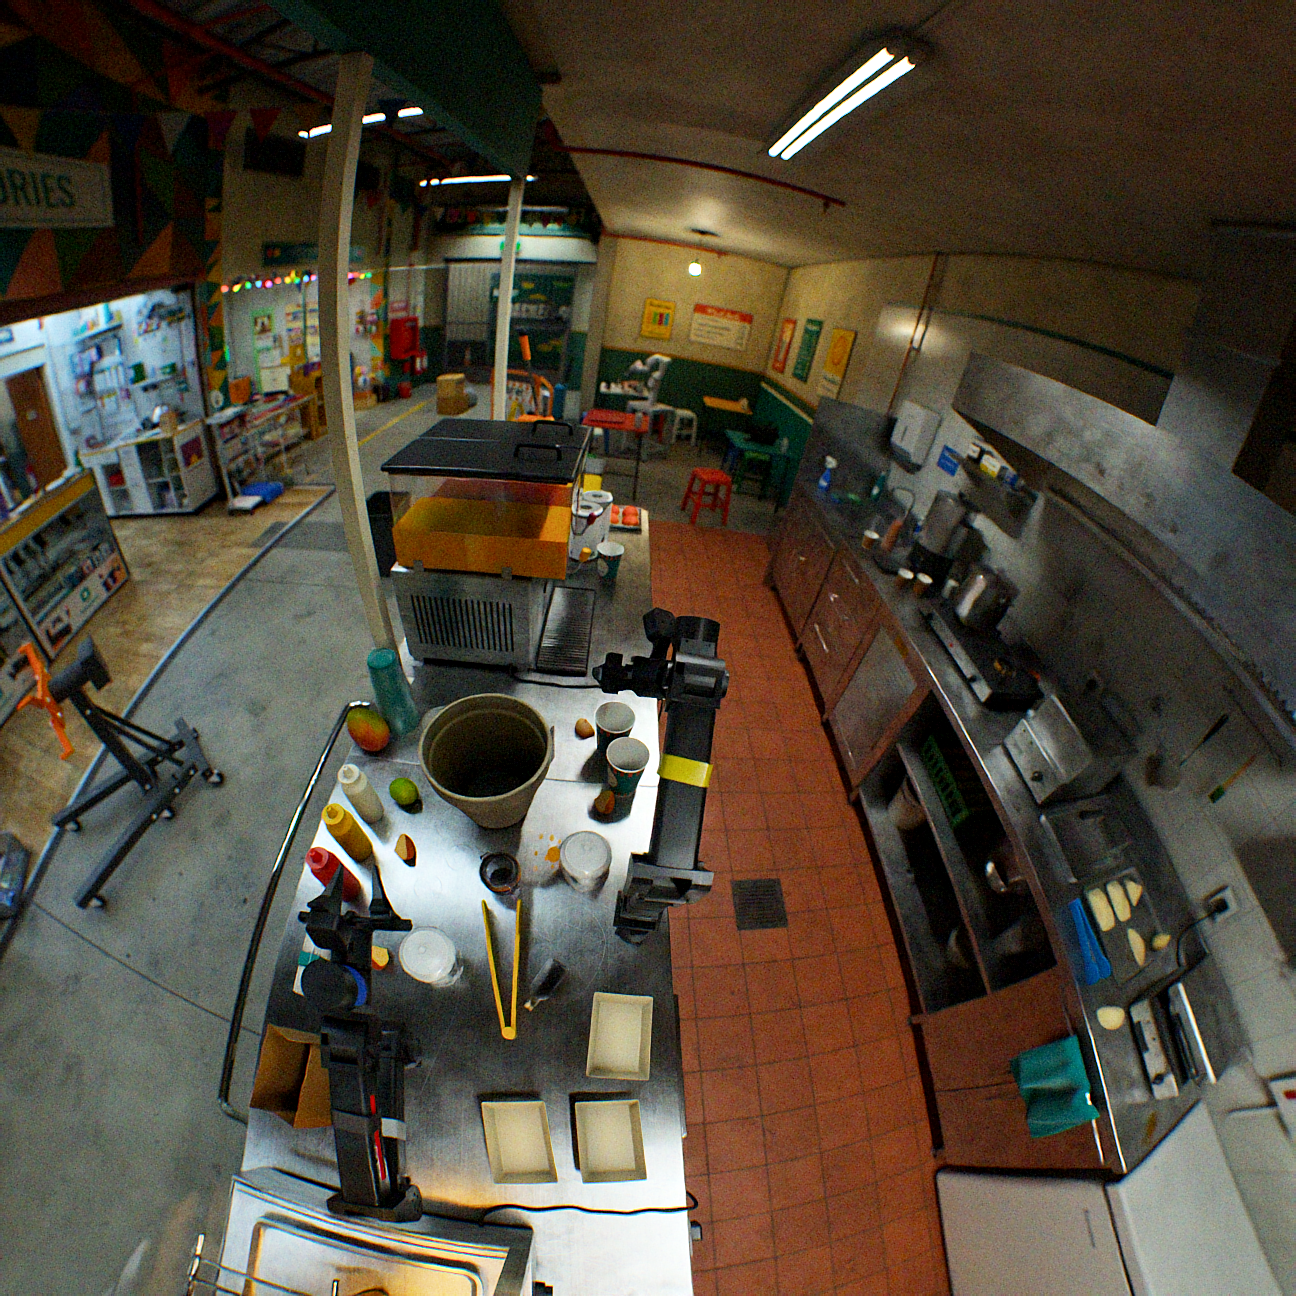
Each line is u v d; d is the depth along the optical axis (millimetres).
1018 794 1185
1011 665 1570
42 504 1266
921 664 1653
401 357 6146
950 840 1471
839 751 2413
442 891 762
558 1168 418
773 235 3229
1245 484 429
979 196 1089
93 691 1545
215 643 2130
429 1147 394
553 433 1119
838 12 362
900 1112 1028
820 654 2584
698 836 477
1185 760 885
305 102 1675
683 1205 385
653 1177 425
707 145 1435
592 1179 398
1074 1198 327
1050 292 1384
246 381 5469
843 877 1838
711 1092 1115
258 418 3643
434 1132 419
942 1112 917
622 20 502
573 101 1036
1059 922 844
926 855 1798
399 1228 229
